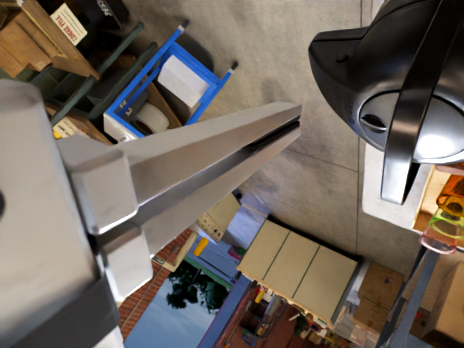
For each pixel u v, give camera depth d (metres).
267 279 4.127
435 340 1.417
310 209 3.553
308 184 3.035
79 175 0.058
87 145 0.066
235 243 9.109
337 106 0.313
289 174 3.090
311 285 3.901
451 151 0.254
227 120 0.102
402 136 0.207
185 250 4.434
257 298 7.956
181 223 0.086
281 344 13.751
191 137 0.086
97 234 0.064
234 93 2.423
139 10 2.209
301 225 4.226
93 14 2.423
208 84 2.078
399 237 2.880
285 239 4.319
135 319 4.668
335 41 0.312
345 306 6.852
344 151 2.241
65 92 2.763
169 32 2.229
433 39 0.205
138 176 0.070
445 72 0.212
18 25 1.898
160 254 4.619
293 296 3.904
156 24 2.236
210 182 0.091
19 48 1.933
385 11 0.269
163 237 0.081
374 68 0.243
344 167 2.421
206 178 0.093
